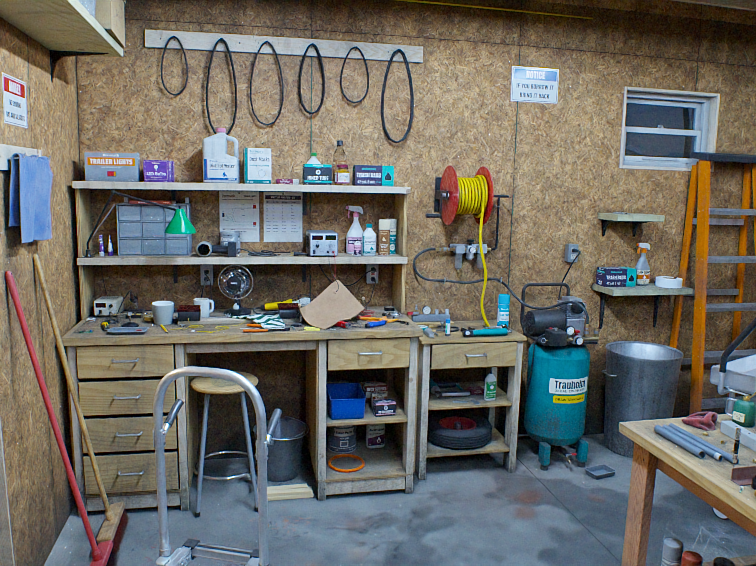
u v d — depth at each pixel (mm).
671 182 4016
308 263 3356
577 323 3704
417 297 3785
